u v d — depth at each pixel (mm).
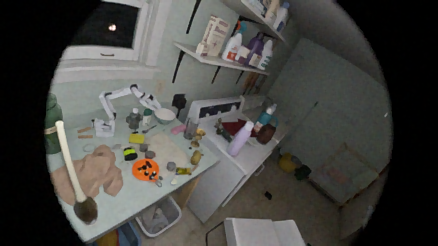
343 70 2171
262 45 1246
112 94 672
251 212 1871
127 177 674
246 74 1852
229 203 1853
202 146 1061
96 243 996
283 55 2338
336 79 2264
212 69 1332
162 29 775
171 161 818
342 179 2174
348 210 2357
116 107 882
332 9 911
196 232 1434
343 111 2308
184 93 1268
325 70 2330
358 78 2066
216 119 1449
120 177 634
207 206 1384
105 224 492
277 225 1296
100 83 730
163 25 763
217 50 973
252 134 1504
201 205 1437
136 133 906
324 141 2588
